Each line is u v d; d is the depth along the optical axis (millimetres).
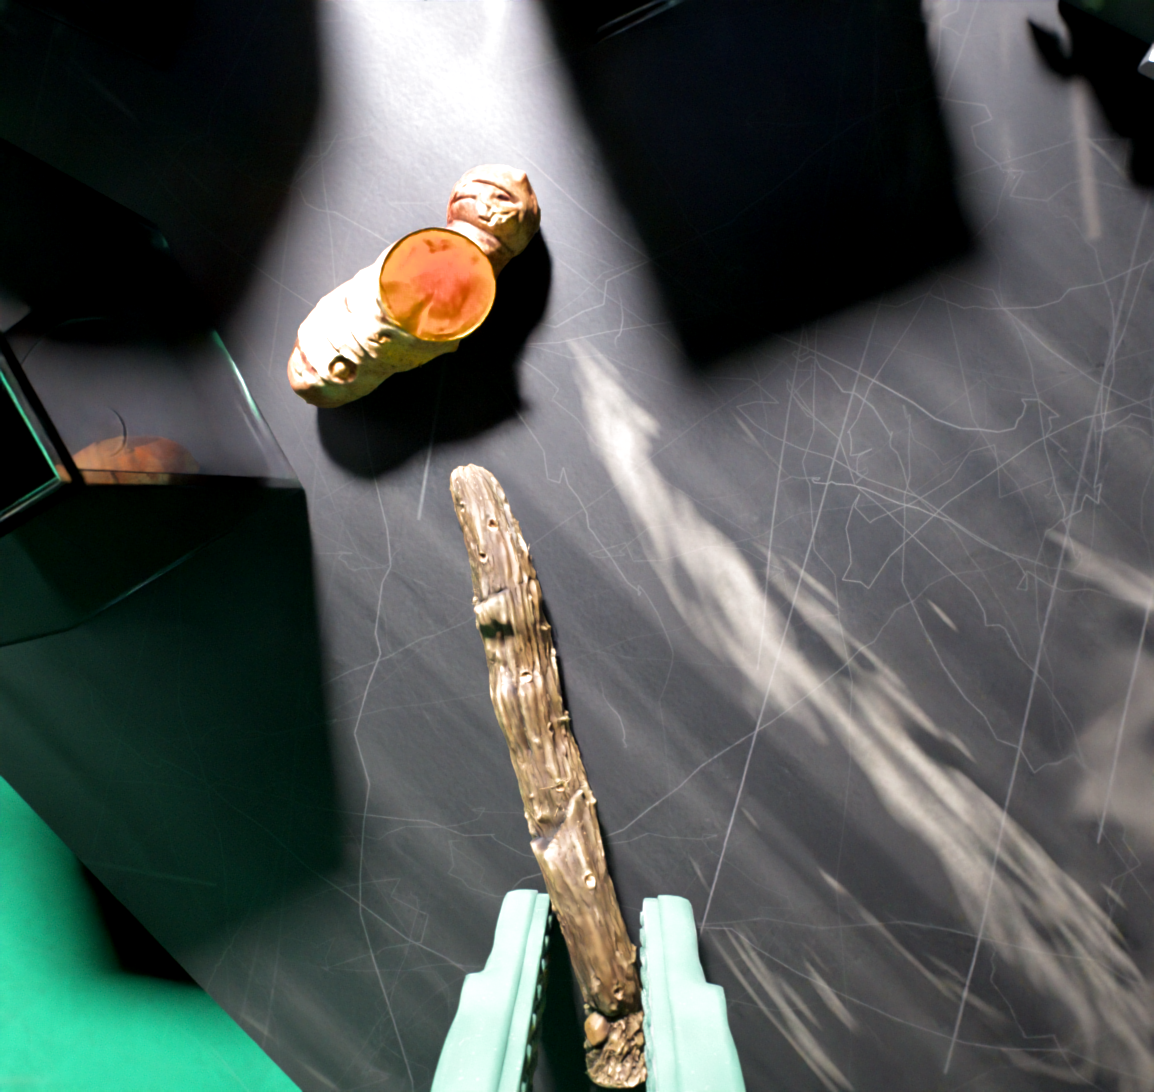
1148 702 175
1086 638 175
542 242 181
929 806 180
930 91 171
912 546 177
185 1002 207
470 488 174
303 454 189
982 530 176
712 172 176
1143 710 175
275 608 191
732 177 176
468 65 180
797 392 178
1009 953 181
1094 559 174
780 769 183
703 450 180
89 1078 175
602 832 187
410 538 187
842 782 182
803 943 185
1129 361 171
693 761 185
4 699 199
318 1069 198
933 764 180
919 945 182
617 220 179
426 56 180
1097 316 171
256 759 194
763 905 185
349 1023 196
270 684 193
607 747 186
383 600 189
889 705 180
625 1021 175
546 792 172
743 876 185
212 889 197
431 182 182
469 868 191
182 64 186
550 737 173
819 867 183
